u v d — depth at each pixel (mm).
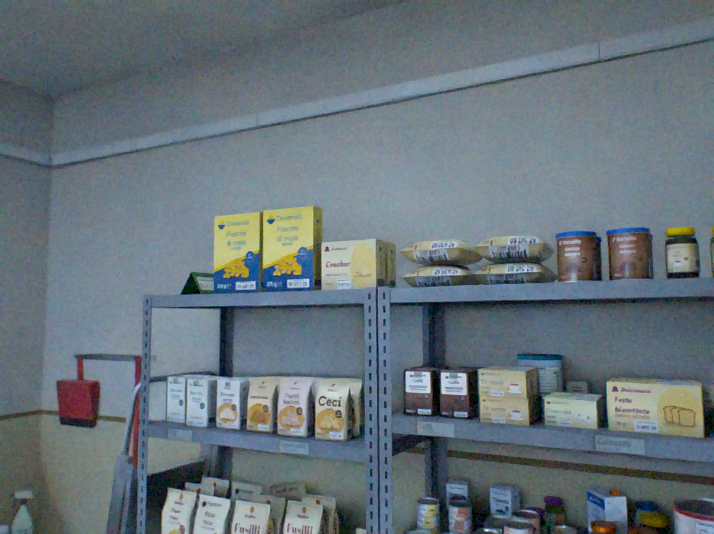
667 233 1461
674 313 1777
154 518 2297
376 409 1698
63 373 3033
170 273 2744
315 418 1836
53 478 3004
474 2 2152
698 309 1749
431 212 2165
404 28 2277
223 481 2261
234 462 2488
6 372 2939
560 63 1964
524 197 2012
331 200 2368
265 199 2522
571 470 1875
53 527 2974
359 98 2313
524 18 2061
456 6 2184
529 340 1966
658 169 1828
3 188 2972
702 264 1753
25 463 3001
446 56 2186
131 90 2965
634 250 1460
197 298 2048
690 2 1824
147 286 2806
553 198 1967
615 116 1898
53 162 3163
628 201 1860
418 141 2211
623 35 1906
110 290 2921
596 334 1872
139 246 2852
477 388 1604
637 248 1460
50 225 3176
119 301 2885
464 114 2135
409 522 2110
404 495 2127
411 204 2204
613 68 1912
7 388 2939
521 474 1945
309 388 1884
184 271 2704
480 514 1955
